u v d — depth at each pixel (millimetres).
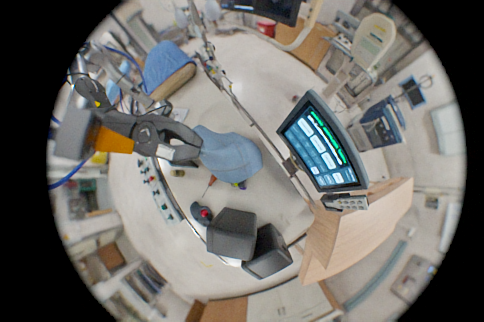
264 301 718
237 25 368
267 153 410
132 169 1189
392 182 445
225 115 424
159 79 370
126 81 100
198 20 123
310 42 851
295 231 382
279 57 1389
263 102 1279
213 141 224
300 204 393
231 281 1035
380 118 541
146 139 97
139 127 87
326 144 231
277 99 1285
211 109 427
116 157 1208
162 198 382
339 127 177
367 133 807
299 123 265
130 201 1127
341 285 569
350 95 1062
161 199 383
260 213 390
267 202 394
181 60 380
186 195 393
